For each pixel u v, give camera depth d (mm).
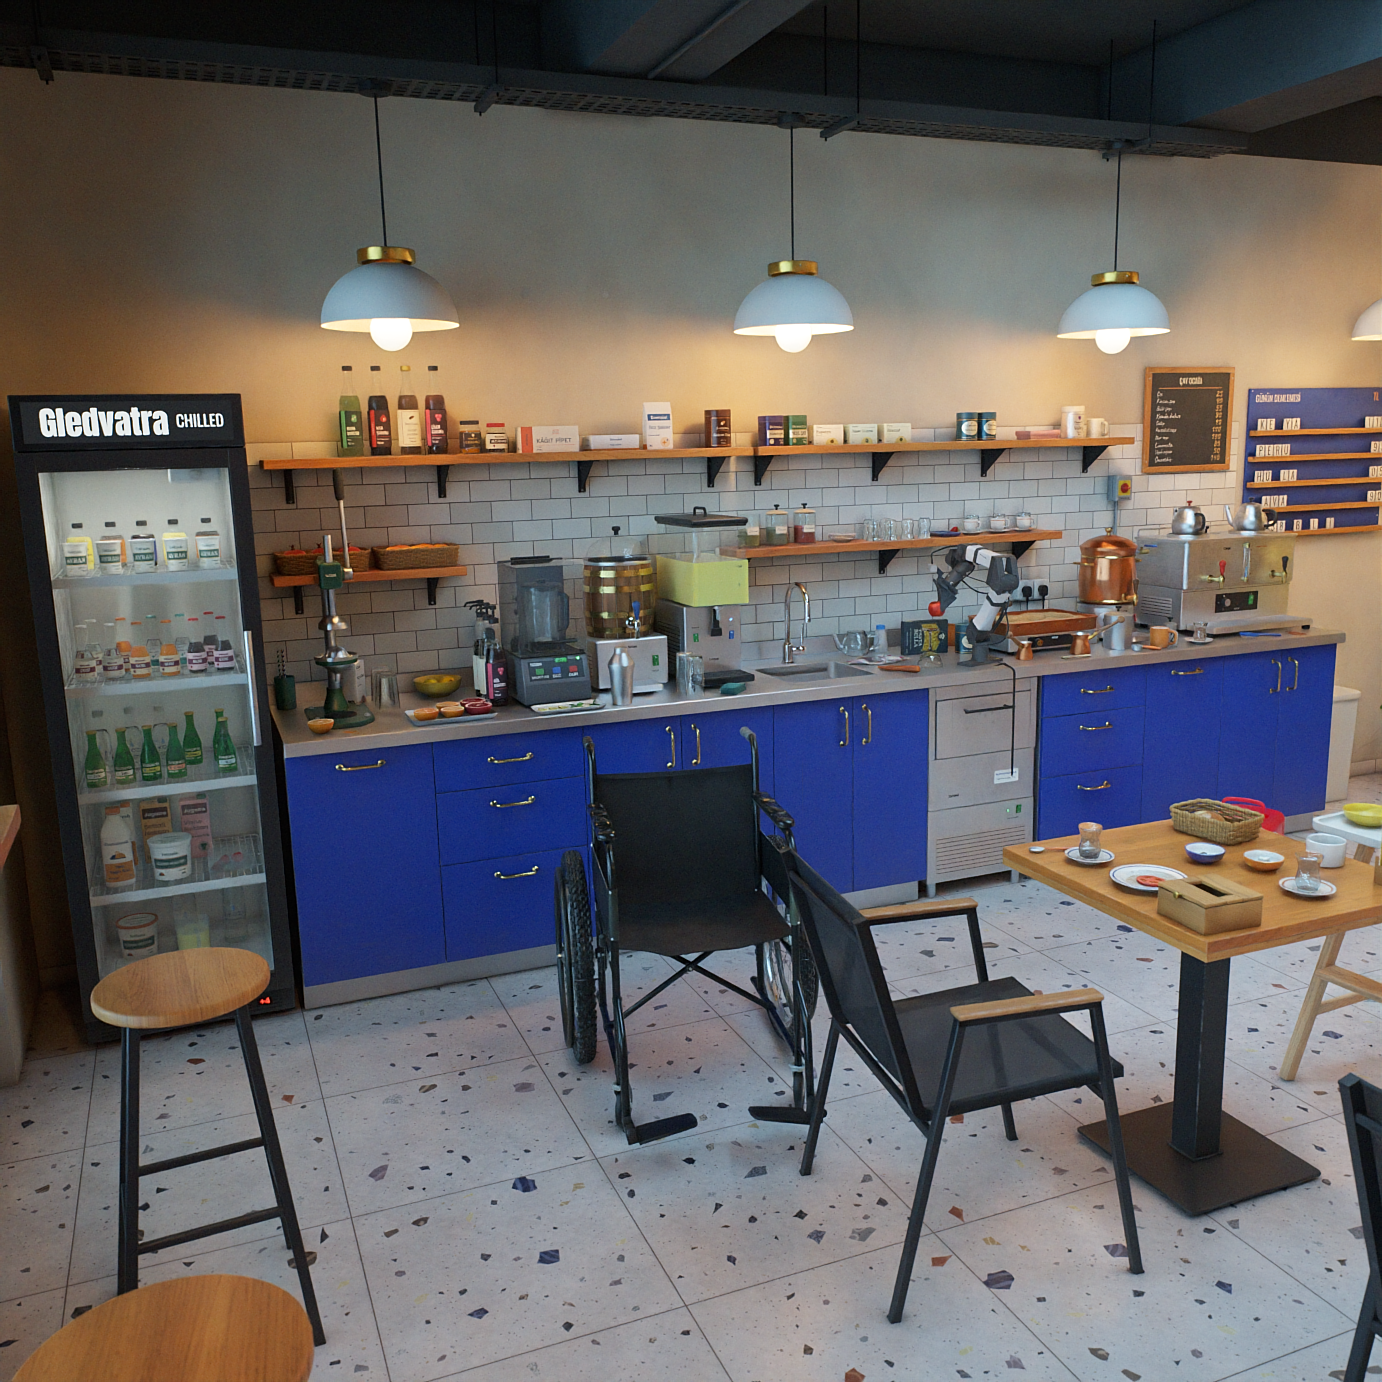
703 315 4739
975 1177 3026
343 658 3996
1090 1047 2699
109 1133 3326
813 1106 3045
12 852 3936
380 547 4407
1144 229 5419
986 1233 2812
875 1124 3273
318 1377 2425
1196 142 4821
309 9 4068
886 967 4249
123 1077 2545
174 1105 3461
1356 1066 3507
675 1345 2486
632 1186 3026
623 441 4530
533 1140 3239
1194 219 5509
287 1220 2472
